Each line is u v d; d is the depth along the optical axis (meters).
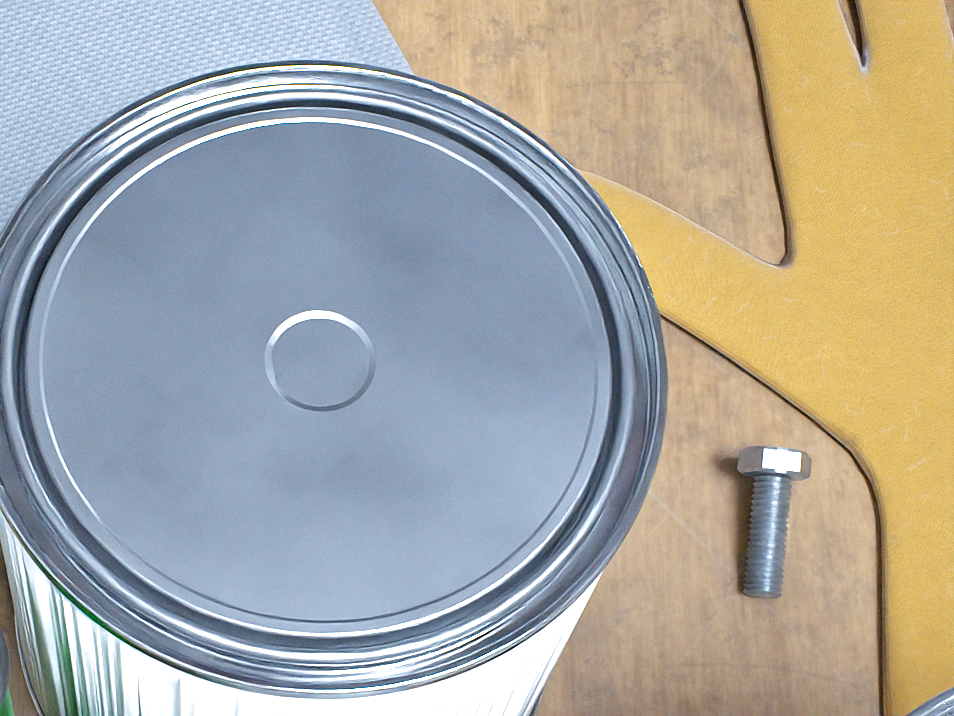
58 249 0.367
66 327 0.363
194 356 0.362
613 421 0.369
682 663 0.474
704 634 0.477
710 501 0.488
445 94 0.382
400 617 0.348
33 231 0.374
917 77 0.522
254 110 0.382
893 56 0.524
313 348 0.364
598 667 0.473
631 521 0.356
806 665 0.475
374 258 0.370
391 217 0.373
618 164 0.516
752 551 0.476
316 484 0.356
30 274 0.366
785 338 0.498
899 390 0.495
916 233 0.510
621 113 0.521
